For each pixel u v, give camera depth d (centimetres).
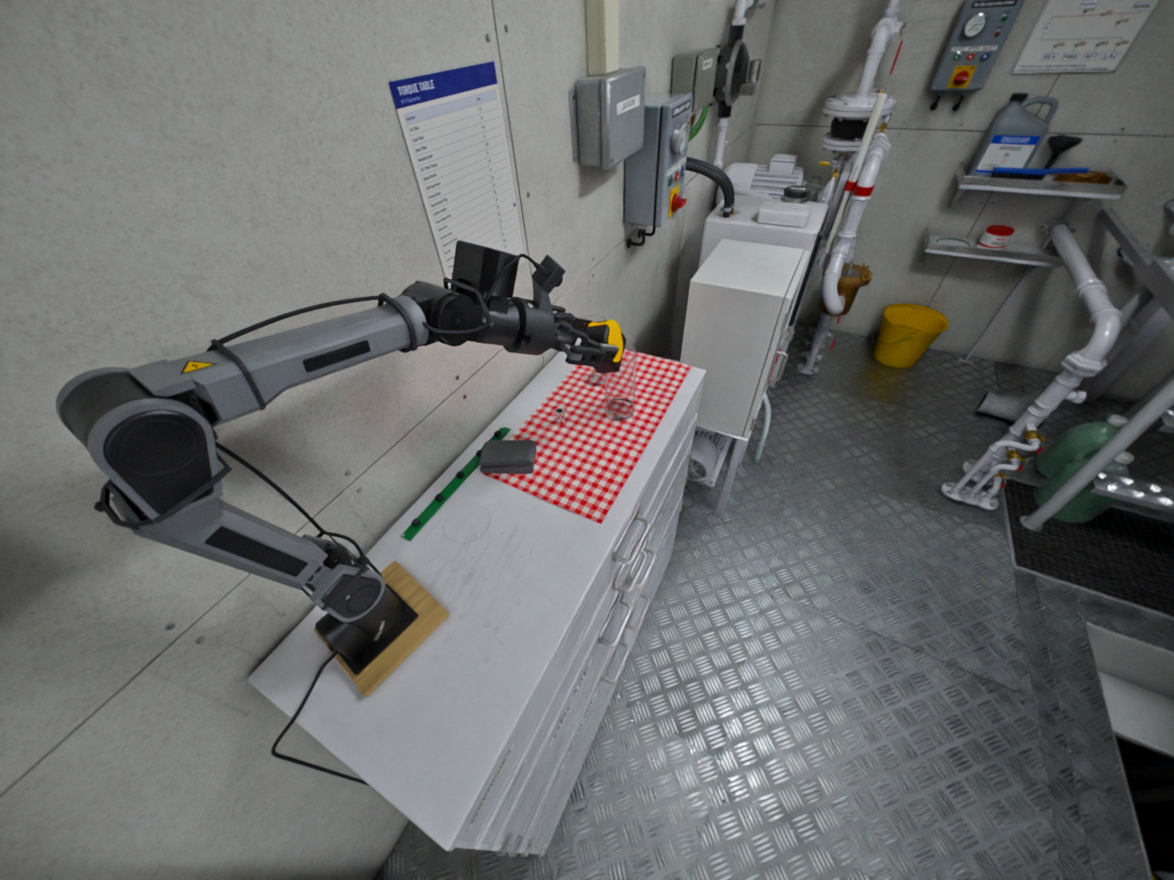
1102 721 124.5
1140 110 165.9
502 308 54.1
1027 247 202.2
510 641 59.8
